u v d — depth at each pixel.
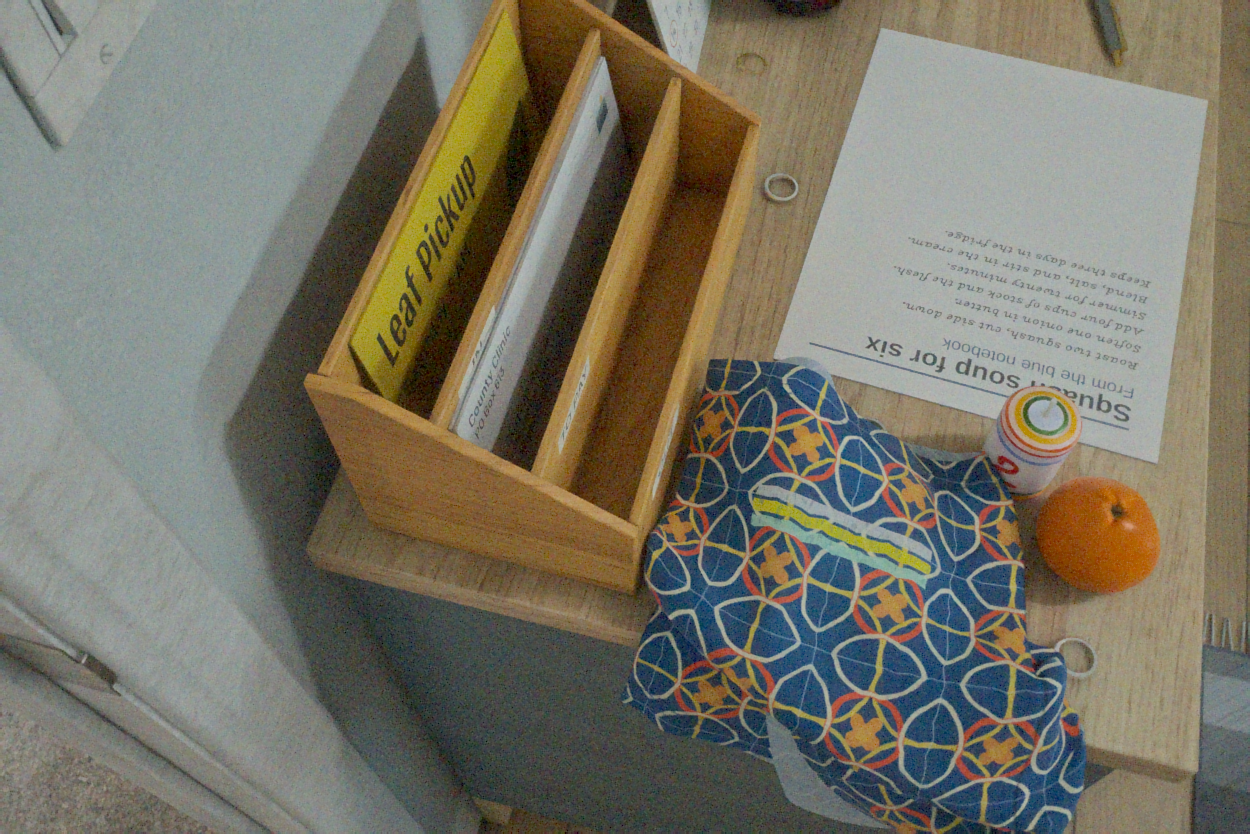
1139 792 1.343
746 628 0.574
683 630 0.584
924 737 0.566
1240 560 1.476
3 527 0.395
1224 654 1.412
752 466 0.601
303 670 0.727
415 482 0.572
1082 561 0.589
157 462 0.503
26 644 0.465
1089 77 0.793
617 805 1.070
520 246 0.594
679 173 0.734
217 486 0.562
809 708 0.567
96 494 0.434
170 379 0.499
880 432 0.636
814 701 0.567
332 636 0.765
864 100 0.786
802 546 0.582
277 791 0.702
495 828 1.336
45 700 0.527
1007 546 0.614
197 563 0.525
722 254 0.645
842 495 0.593
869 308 0.706
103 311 0.441
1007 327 0.698
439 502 0.585
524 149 0.679
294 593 0.685
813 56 0.808
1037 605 0.616
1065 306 0.704
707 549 0.603
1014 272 0.717
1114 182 0.749
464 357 0.548
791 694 0.568
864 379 0.682
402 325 0.570
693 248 0.721
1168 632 0.608
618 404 0.669
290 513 0.654
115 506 0.448
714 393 0.642
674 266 0.715
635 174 0.746
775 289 0.715
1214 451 1.550
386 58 0.647
